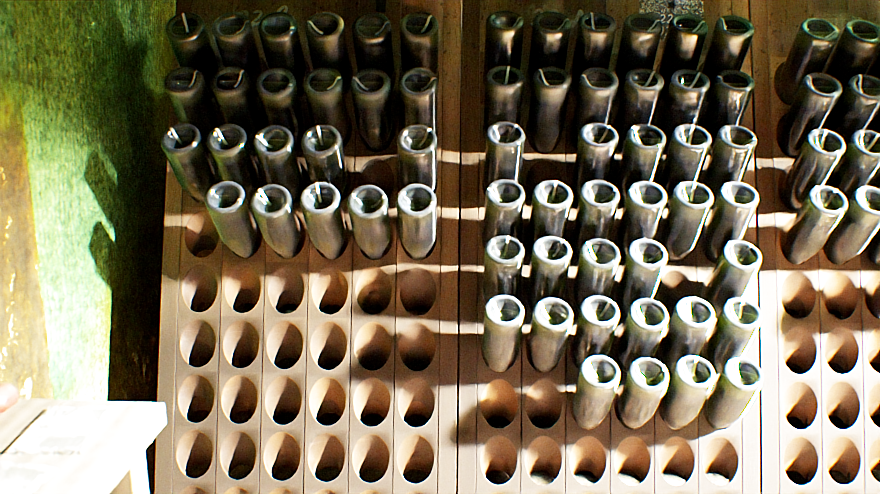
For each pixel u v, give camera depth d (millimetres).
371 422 2626
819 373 1774
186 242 1823
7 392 1224
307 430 1776
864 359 1776
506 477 2278
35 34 1496
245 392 1807
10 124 1422
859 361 1776
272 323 1799
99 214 1800
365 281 1819
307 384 1785
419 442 1781
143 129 2065
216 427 1778
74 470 1047
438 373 1790
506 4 1864
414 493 1765
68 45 1633
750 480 1754
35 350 1517
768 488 1752
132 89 1990
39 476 1015
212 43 1863
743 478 1755
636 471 1804
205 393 1808
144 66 2068
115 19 1875
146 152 2091
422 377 1784
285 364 2510
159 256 2203
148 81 2098
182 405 1797
